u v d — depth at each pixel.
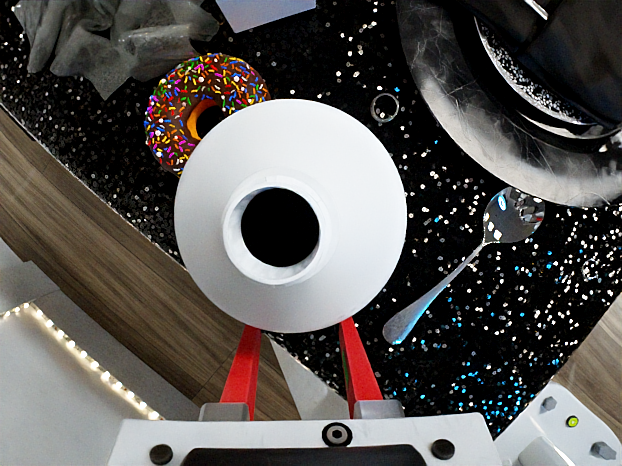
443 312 0.351
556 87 0.302
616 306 1.062
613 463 1.068
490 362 0.354
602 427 1.058
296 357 0.367
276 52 0.337
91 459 0.776
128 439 0.103
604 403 1.098
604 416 1.102
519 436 1.078
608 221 0.331
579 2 0.276
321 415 1.145
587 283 0.339
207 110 0.346
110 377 1.037
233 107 0.302
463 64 0.314
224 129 0.128
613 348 1.077
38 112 0.357
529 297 0.345
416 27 0.309
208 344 1.157
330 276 0.118
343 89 0.337
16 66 0.353
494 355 0.353
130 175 0.357
